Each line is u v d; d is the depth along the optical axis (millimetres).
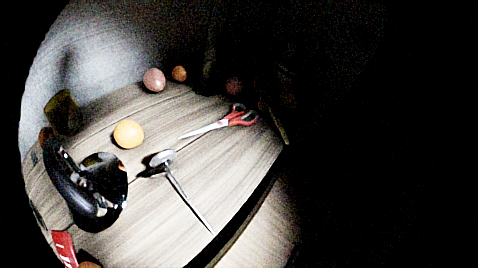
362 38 242
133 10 159
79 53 127
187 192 166
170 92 301
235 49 538
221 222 150
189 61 411
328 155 749
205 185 179
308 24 408
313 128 692
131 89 276
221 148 230
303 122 724
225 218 155
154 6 186
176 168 185
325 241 192
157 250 106
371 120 426
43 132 82
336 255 120
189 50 375
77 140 150
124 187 138
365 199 577
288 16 445
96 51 162
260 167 223
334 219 242
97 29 128
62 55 89
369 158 508
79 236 67
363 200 593
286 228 218
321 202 274
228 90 320
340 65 414
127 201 132
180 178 176
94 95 224
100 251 72
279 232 210
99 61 184
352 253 163
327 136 703
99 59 181
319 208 261
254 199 971
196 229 137
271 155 247
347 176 679
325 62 462
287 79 374
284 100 327
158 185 160
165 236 121
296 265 156
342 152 657
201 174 189
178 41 319
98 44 155
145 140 200
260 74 338
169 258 104
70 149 136
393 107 285
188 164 194
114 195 123
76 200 54
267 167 226
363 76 351
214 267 150
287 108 336
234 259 165
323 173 836
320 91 559
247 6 365
